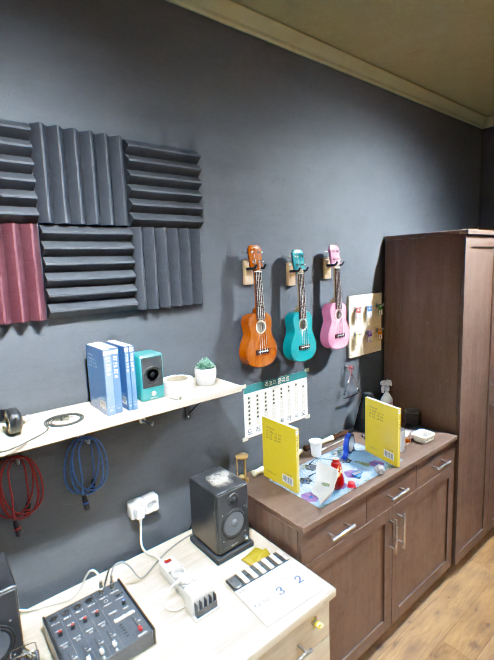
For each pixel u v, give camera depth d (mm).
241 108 1776
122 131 1466
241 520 1574
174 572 1447
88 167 1371
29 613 1334
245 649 1181
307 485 1811
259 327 1899
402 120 2526
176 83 1579
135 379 1351
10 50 1237
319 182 2115
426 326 2347
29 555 1387
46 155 1292
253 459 1986
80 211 1356
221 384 1613
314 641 1373
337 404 2355
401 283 2436
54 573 1443
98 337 1472
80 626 1218
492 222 3217
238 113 1769
